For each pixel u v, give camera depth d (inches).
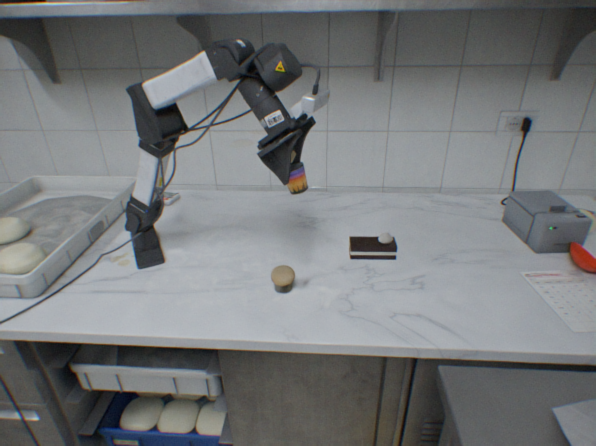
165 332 32.48
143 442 46.05
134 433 44.87
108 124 54.77
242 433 38.91
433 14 45.46
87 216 50.01
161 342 32.42
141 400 51.41
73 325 33.39
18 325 33.51
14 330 33.06
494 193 55.50
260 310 34.62
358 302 35.31
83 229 42.64
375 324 32.85
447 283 37.46
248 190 58.10
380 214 49.97
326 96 29.38
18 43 50.41
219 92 51.54
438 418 35.65
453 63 47.81
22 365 36.37
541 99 49.04
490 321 32.90
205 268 40.34
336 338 31.55
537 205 42.56
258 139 54.23
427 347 30.58
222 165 56.49
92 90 52.64
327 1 35.38
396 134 52.49
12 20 44.73
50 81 52.48
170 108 35.66
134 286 37.94
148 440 45.77
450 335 31.60
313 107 27.40
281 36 47.77
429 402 34.71
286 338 31.65
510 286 36.89
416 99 50.16
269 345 31.67
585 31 41.95
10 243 44.53
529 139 51.52
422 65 48.23
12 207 52.29
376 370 33.26
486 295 35.82
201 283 38.16
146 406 50.47
